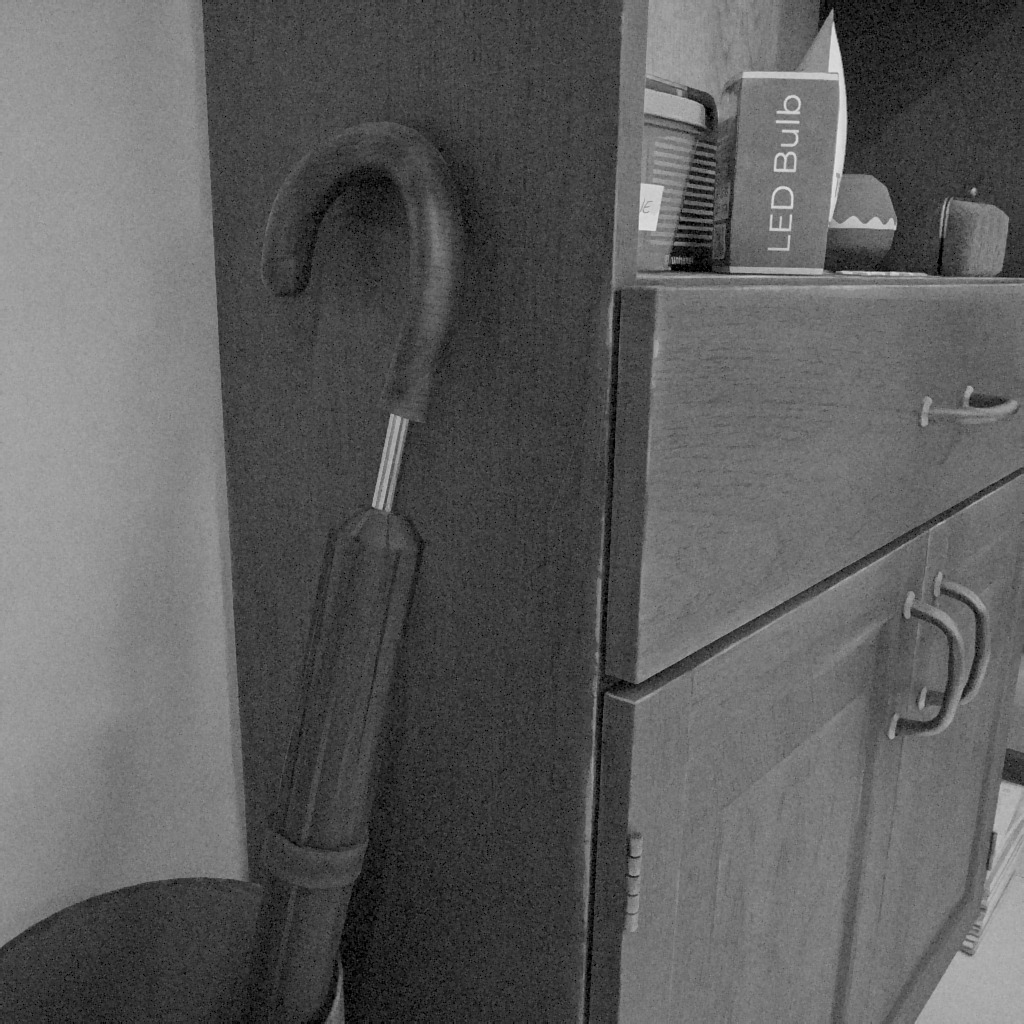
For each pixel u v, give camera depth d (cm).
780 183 57.9
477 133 43.0
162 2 53.2
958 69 100.3
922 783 85.7
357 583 43.2
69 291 52.1
